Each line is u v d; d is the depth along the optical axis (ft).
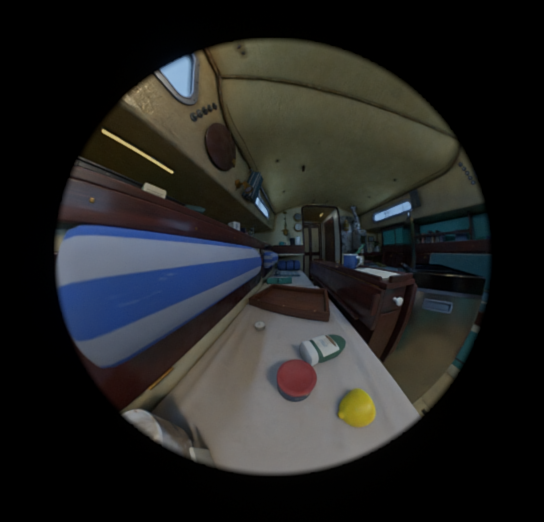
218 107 0.543
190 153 0.676
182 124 0.374
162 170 0.668
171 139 0.392
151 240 0.213
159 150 0.413
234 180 1.696
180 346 0.385
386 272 0.881
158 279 0.200
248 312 1.316
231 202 2.094
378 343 0.662
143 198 0.246
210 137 0.745
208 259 0.458
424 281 0.468
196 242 0.448
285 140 1.521
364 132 0.937
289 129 1.246
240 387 0.348
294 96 0.596
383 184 2.099
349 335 0.695
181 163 0.723
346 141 1.358
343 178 2.807
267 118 0.967
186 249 0.351
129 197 0.170
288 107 0.796
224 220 3.202
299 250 4.378
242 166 1.781
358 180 2.603
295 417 0.167
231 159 1.334
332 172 2.651
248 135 1.214
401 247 2.442
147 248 0.188
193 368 0.393
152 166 0.530
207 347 0.650
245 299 1.646
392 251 2.946
